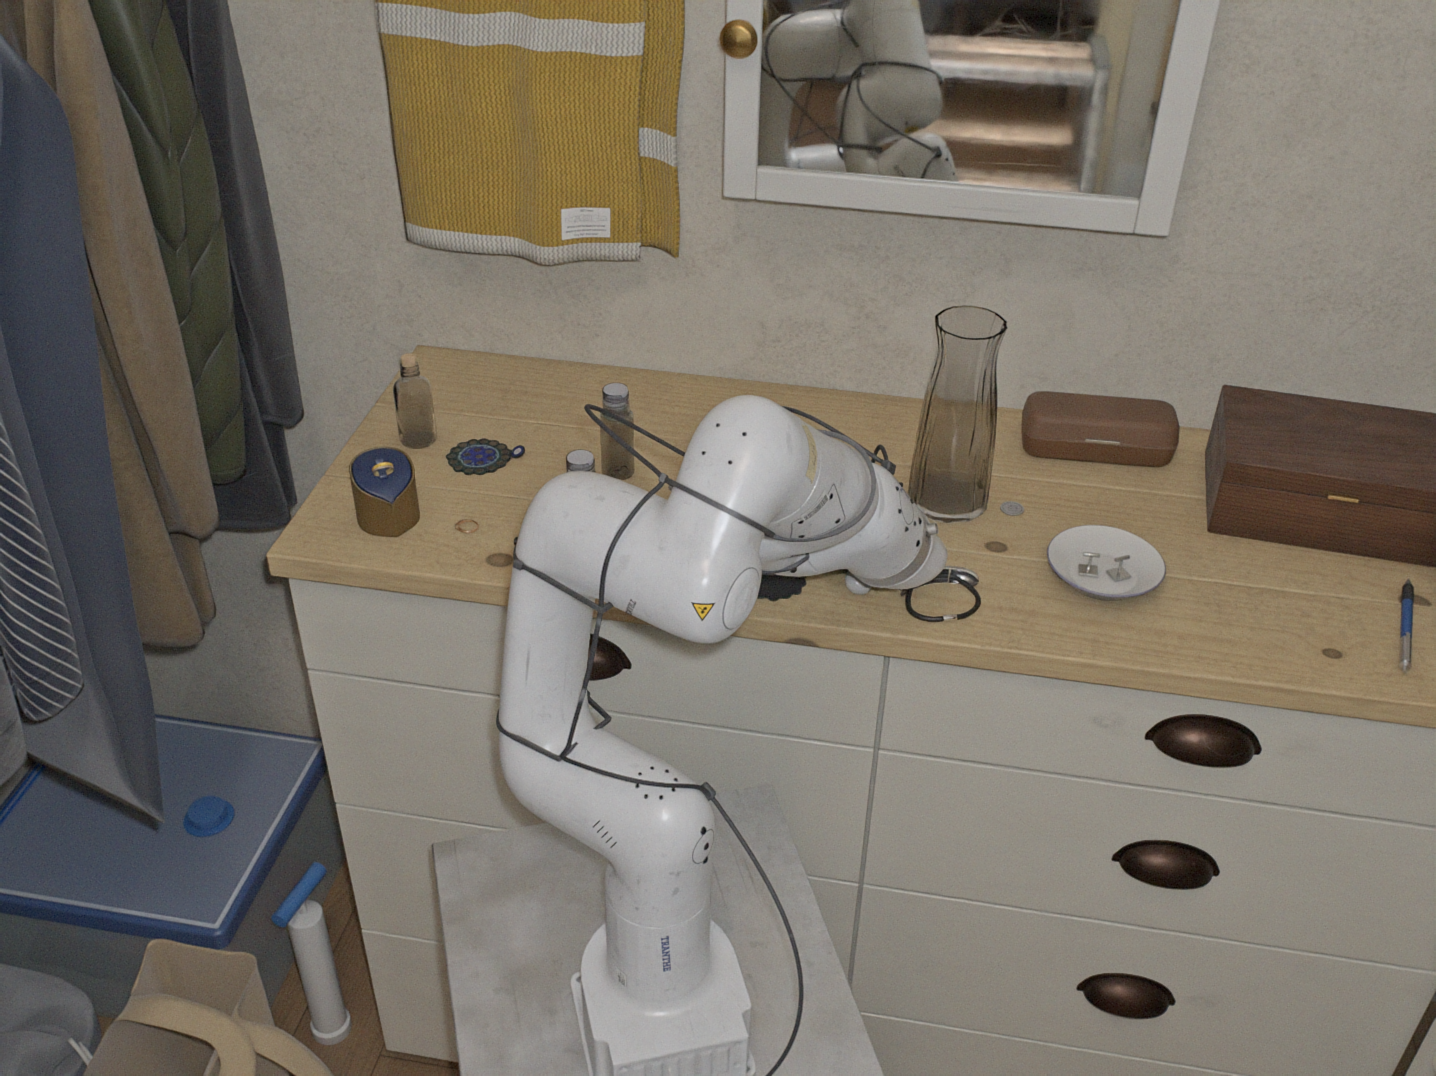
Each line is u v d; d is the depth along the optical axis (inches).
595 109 54.89
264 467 61.49
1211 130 54.46
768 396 63.30
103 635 50.58
